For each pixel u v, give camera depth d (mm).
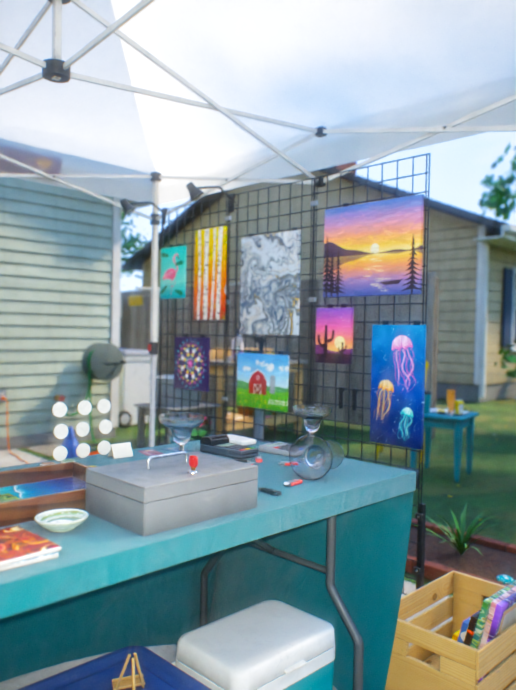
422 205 2546
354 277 2778
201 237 3532
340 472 1694
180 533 1158
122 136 3588
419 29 2322
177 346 3689
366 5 2302
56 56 2072
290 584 1943
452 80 2533
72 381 6180
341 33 2440
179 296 3673
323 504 1438
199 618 2145
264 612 1736
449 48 2359
